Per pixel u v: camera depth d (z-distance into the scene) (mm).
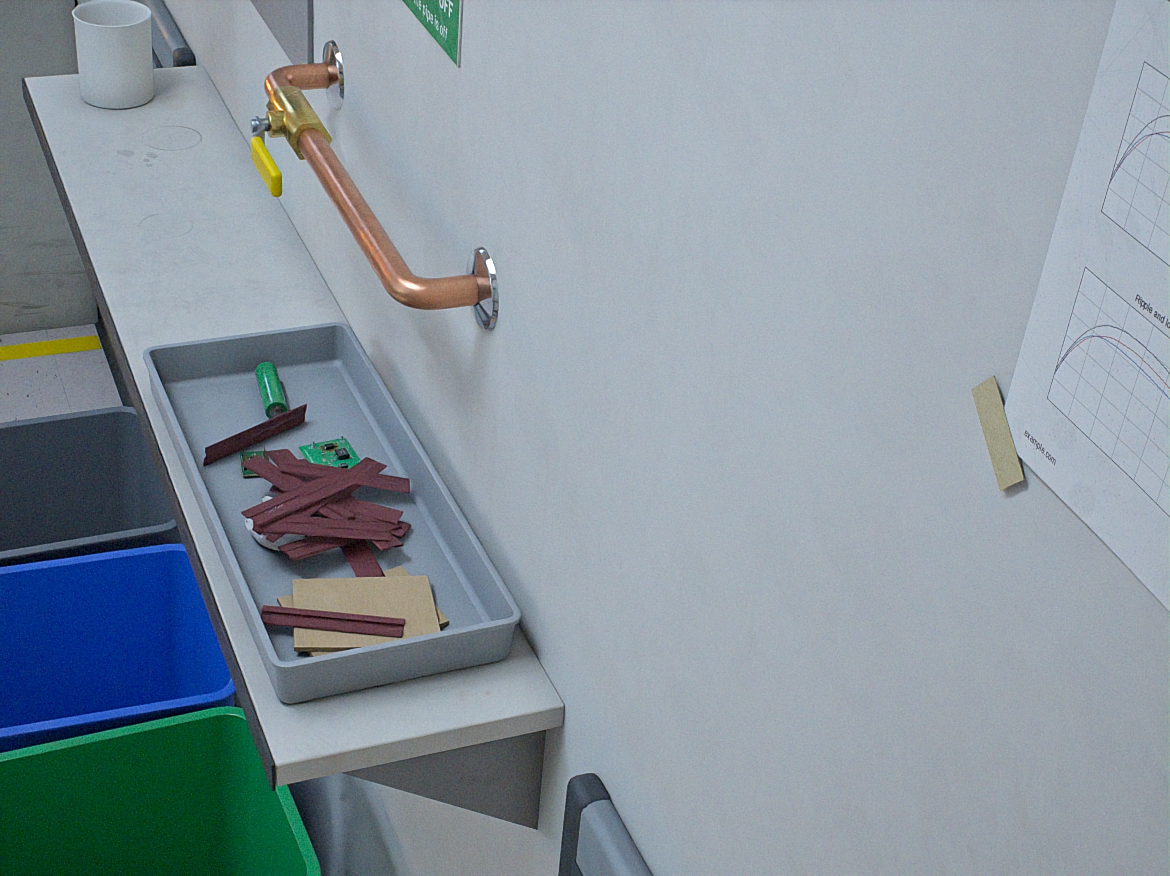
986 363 727
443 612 1330
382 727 1228
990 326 721
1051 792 728
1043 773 731
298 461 1424
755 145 884
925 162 747
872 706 854
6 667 2104
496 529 1350
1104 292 650
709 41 913
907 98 753
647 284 1028
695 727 1054
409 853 1746
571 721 1255
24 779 1821
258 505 1351
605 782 1209
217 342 1550
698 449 996
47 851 1877
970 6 703
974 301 729
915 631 808
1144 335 634
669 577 1059
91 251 1744
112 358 3286
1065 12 650
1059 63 657
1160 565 643
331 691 1244
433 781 1293
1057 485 691
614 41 1023
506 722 1249
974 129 712
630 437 1083
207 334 1634
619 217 1052
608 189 1061
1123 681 674
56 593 2077
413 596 1328
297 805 2253
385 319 1554
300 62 1678
